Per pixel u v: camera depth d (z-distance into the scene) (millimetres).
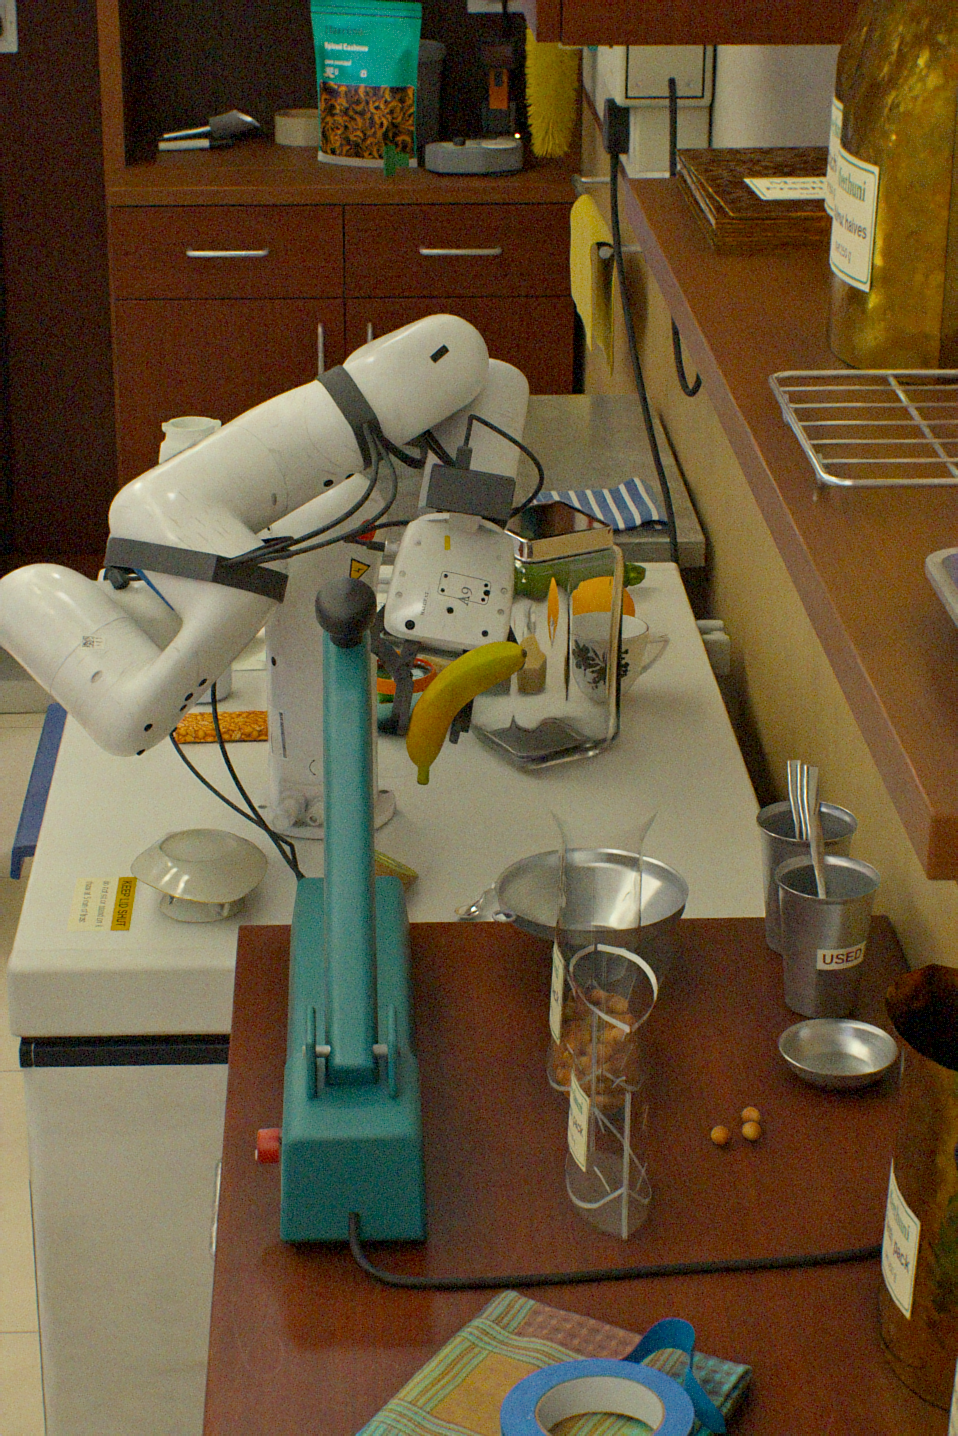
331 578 2339
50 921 2272
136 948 2227
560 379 4831
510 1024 1986
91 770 2558
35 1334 3196
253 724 2619
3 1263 3330
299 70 5089
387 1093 1725
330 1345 1626
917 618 1107
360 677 1904
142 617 2210
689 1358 1590
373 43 4774
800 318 1551
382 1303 1666
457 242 4736
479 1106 1880
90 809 2478
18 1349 3169
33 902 2304
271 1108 1877
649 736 2634
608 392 4408
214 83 5092
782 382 1429
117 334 4773
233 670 2791
